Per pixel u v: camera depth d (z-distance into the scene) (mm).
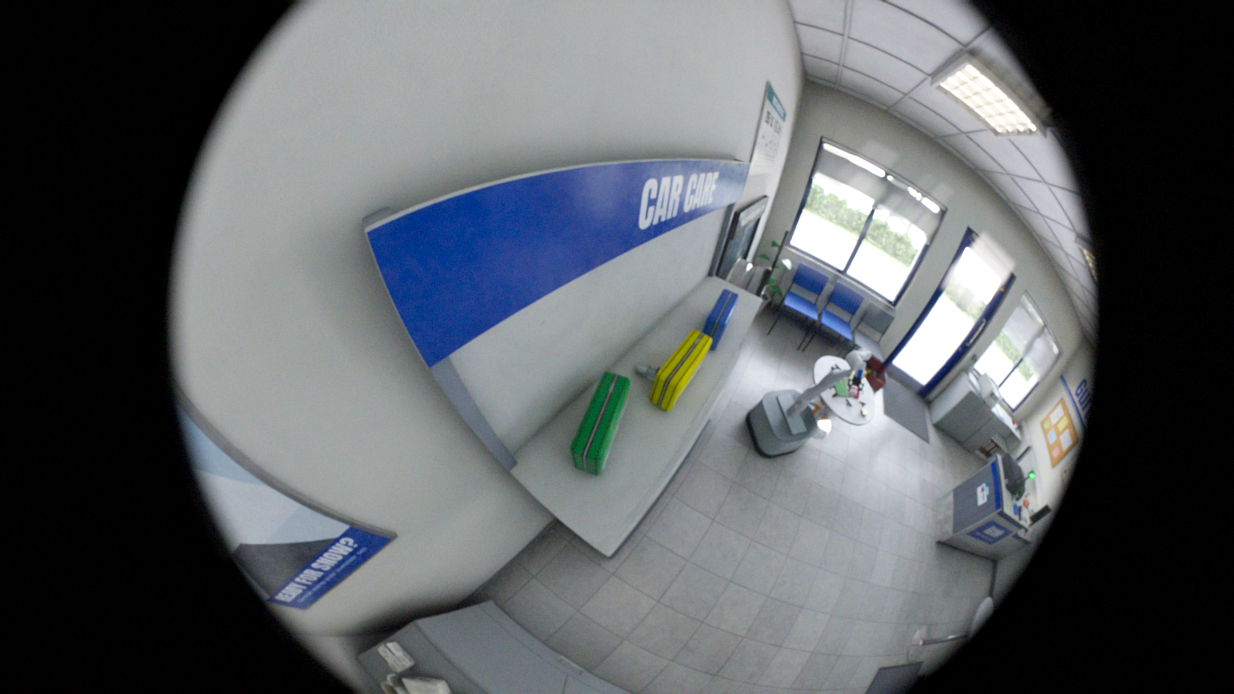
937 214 1415
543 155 310
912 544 867
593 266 424
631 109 382
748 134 934
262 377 79
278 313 96
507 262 281
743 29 461
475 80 174
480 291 266
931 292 1783
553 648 643
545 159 316
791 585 964
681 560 1188
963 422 1462
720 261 1433
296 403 125
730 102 656
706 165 585
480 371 371
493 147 246
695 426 1034
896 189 1661
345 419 196
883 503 1301
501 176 278
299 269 111
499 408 447
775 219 2760
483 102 200
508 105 226
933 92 462
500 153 258
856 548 1058
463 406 330
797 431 1629
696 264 1047
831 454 1761
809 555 1118
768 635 689
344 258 156
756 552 1202
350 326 185
